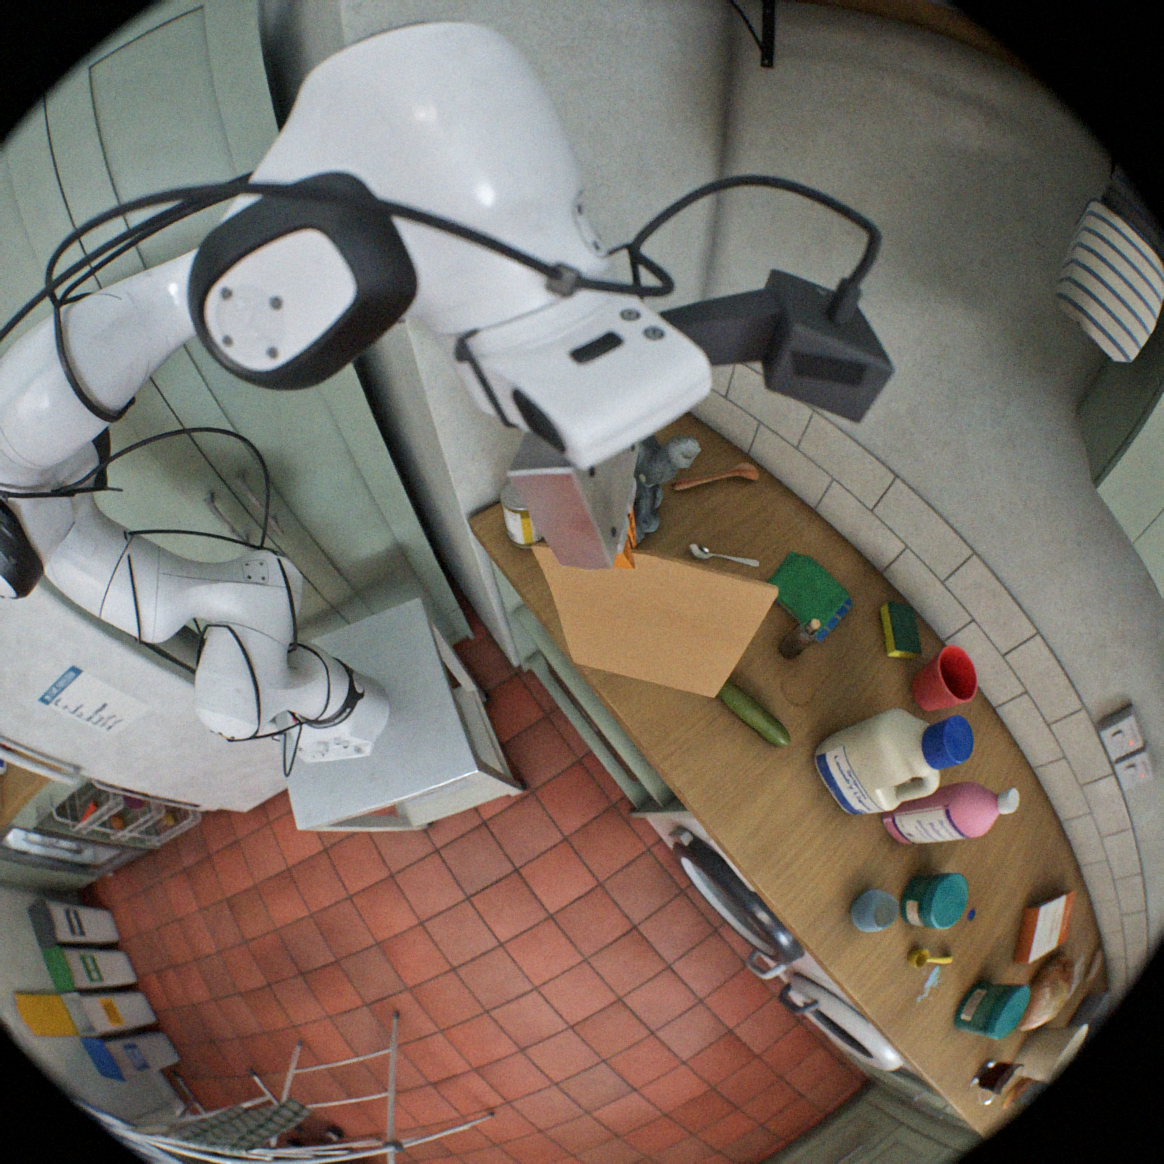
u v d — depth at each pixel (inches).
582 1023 35.27
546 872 47.24
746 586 12.26
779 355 5.03
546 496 8.27
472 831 50.32
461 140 3.14
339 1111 22.56
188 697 28.11
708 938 40.75
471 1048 32.93
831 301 4.67
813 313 4.79
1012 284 8.87
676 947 40.56
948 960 11.41
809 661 24.65
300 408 24.54
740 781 21.20
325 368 5.69
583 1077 30.05
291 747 27.52
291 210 3.28
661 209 20.18
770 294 5.34
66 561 9.50
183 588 13.95
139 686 23.45
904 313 16.15
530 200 4.06
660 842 48.56
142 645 23.18
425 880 46.61
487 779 31.34
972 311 12.16
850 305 4.32
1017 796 10.08
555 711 58.88
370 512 35.33
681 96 13.11
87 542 10.17
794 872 17.99
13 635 12.28
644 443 23.36
